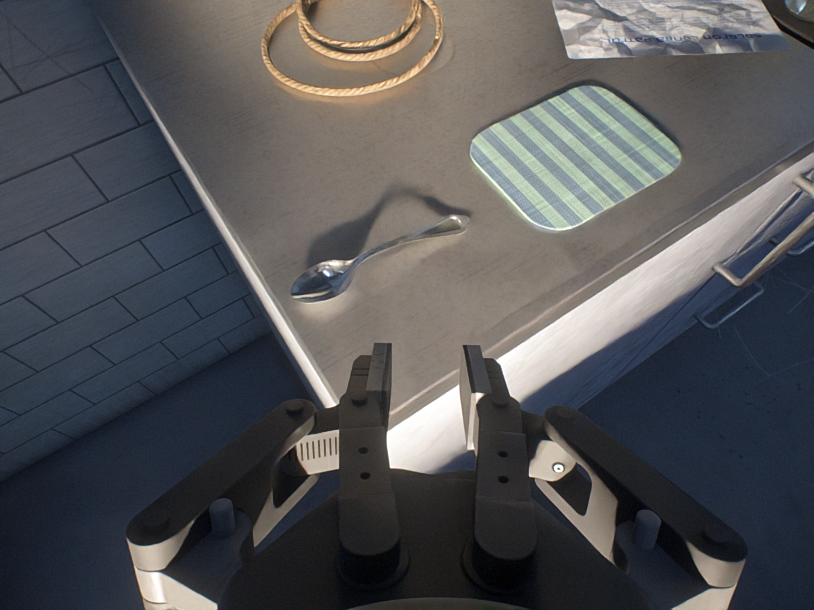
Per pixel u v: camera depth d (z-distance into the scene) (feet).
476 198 1.329
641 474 0.412
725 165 1.373
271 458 0.432
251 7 1.752
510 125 1.448
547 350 1.476
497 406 0.496
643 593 0.322
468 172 1.373
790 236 1.801
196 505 0.372
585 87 1.521
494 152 1.398
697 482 3.793
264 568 0.328
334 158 1.404
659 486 0.399
